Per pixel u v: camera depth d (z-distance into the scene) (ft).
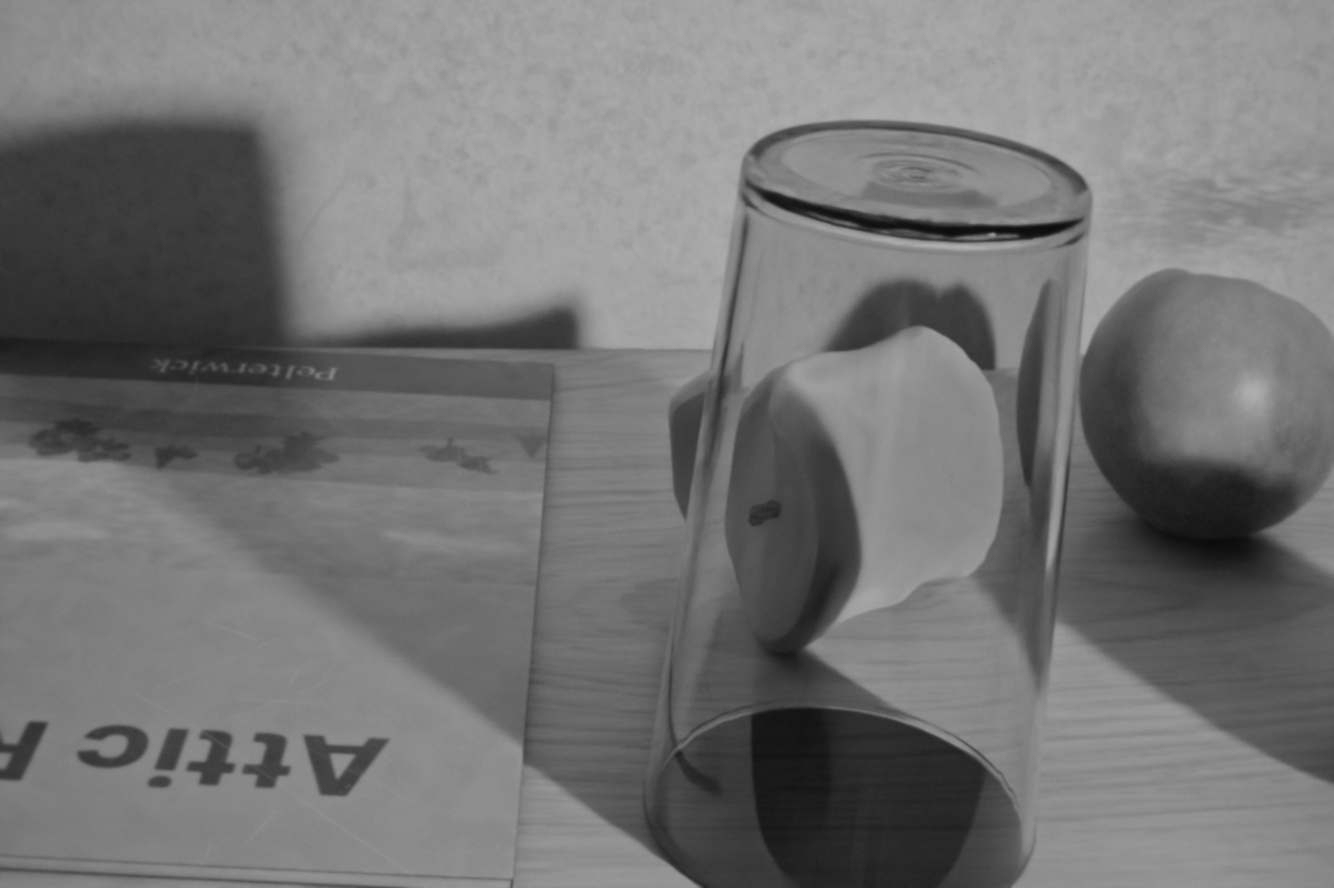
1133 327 1.745
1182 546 1.813
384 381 2.024
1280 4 2.149
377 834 1.320
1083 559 1.778
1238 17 2.150
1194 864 1.361
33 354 2.035
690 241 2.191
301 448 1.866
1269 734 1.522
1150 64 2.162
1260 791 1.449
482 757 1.412
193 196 2.100
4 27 1.996
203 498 1.759
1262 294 1.719
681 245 2.192
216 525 1.713
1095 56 2.151
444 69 2.072
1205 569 1.773
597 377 2.100
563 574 1.696
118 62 2.027
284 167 2.098
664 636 1.610
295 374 2.027
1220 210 2.247
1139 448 1.737
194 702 1.454
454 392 2.009
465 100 2.089
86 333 2.154
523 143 2.118
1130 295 1.787
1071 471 1.951
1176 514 1.755
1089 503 1.886
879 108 2.148
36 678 1.470
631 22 2.073
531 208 2.152
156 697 1.457
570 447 1.934
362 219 2.135
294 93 2.064
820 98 2.135
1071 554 1.786
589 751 1.450
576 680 1.539
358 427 1.917
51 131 2.050
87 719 1.424
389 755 1.407
